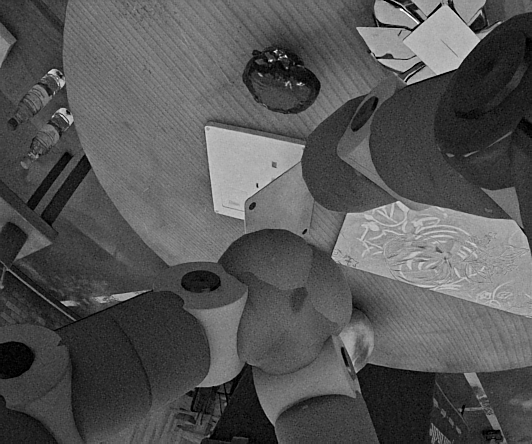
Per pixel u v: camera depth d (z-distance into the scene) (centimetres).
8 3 82.7
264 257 6.0
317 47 24.5
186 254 49.6
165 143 35.5
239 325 5.7
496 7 18.2
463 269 36.5
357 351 42.4
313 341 5.9
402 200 5.6
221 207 39.2
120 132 36.0
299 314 5.9
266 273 5.9
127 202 44.6
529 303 36.1
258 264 5.9
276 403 5.9
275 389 5.9
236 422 132.2
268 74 22.9
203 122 32.3
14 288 426.0
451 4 17.8
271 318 5.8
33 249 86.2
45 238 78.9
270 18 23.8
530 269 32.6
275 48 22.9
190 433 407.6
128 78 30.7
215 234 44.3
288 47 25.1
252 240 6.2
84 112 35.2
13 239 78.0
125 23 26.6
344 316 6.3
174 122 33.2
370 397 116.6
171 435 419.4
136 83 30.9
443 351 50.3
